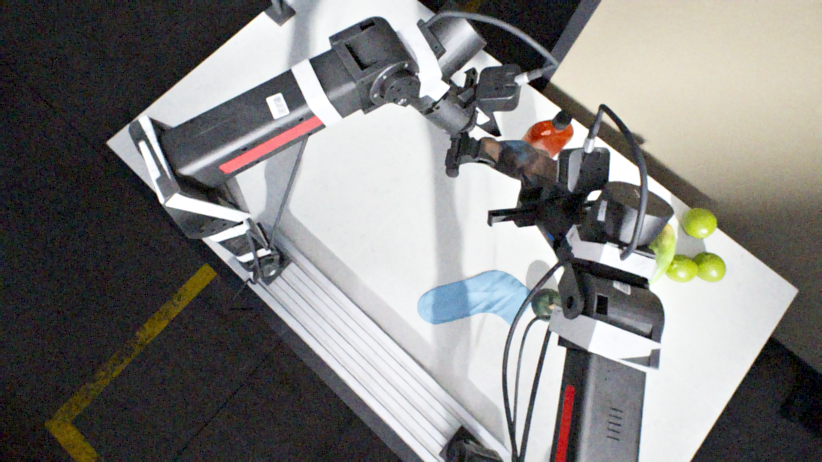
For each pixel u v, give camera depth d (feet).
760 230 3.145
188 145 1.046
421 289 2.562
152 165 1.022
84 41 5.990
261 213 2.673
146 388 4.802
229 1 6.205
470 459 1.748
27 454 4.609
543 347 1.137
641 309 0.963
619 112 3.207
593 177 1.216
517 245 2.643
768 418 4.815
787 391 4.895
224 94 2.891
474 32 1.194
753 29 2.100
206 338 4.955
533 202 1.440
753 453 4.717
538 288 1.177
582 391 0.935
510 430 1.100
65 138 5.595
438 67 1.218
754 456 4.710
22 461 4.590
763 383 4.914
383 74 1.100
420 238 2.645
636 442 0.893
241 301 5.072
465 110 1.451
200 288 5.103
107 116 5.688
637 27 2.539
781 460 4.703
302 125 1.135
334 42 1.105
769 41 2.092
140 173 2.731
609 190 1.066
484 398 2.405
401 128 2.843
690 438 2.366
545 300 2.406
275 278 2.422
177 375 4.843
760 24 2.061
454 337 2.491
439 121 1.488
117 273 5.138
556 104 3.665
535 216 1.444
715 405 2.413
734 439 4.752
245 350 4.926
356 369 2.312
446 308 2.520
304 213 2.677
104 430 4.682
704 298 2.573
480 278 2.570
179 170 1.031
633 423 0.904
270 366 4.884
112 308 5.029
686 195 3.414
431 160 2.785
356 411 2.386
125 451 4.630
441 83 1.332
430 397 2.280
